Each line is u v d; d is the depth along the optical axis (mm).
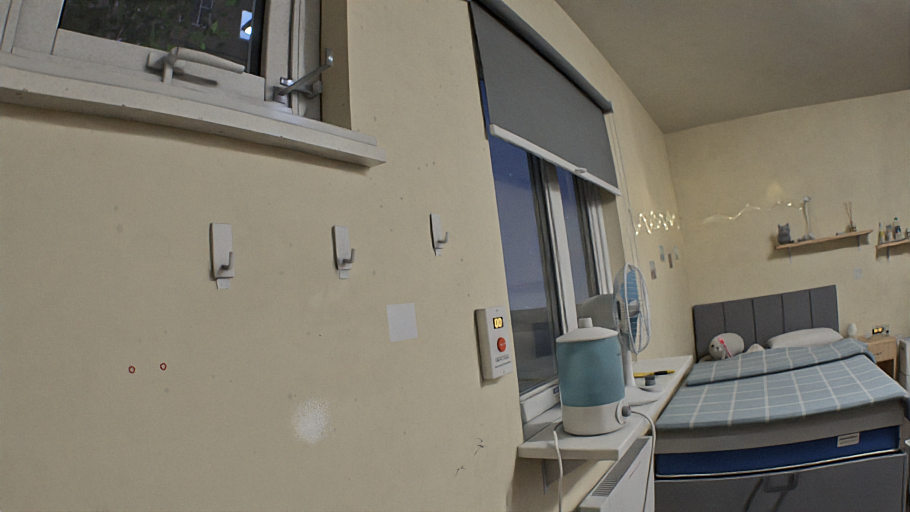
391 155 833
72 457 331
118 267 421
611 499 1265
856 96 2808
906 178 2616
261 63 724
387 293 775
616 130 2309
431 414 819
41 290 337
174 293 477
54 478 308
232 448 502
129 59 503
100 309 396
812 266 3151
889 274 2729
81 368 365
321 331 651
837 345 2397
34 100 324
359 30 801
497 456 973
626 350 1338
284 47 750
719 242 3598
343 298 695
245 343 547
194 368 483
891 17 1658
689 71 2612
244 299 556
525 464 1067
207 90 608
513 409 1055
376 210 782
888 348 2429
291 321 611
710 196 3638
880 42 1922
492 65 1193
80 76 360
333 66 788
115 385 396
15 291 312
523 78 1355
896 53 2023
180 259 489
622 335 1344
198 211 516
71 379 352
